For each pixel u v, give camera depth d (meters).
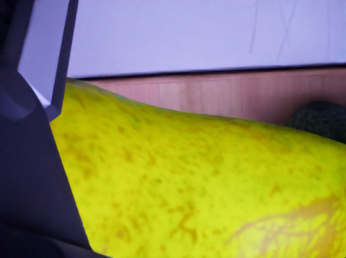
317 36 0.464
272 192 0.138
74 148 0.123
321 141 0.149
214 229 0.133
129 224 0.123
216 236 0.133
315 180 0.142
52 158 0.086
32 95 0.087
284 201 0.139
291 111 0.479
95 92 0.137
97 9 0.463
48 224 0.079
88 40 0.470
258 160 0.140
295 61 0.469
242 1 0.459
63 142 0.123
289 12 0.460
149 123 0.138
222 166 0.137
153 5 0.461
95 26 0.467
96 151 0.125
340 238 0.145
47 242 0.070
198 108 0.480
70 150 0.123
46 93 0.096
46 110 0.095
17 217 0.076
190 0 0.460
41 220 0.078
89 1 0.462
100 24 0.466
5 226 0.073
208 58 0.470
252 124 0.147
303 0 0.457
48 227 0.079
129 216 0.124
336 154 0.148
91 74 0.476
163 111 0.144
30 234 0.071
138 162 0.129
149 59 0.472
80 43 0.470
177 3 0.460
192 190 0.133
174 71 0.474
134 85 0.477
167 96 0.479
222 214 0.134
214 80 0.475
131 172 0.127
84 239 0.082
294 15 0.460
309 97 0.476
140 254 0.124
